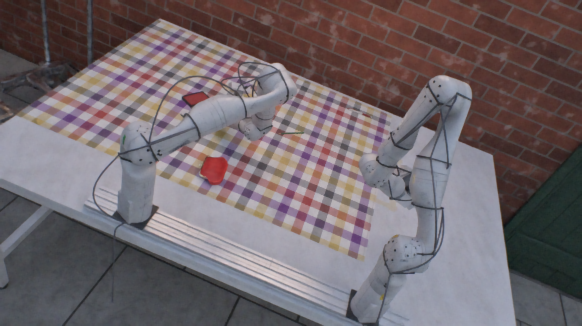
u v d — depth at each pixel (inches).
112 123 66.18
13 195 87.12
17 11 109.33
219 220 58.67
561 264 105.55
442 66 86.40
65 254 81.31
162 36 88.04
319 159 73.86
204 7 93.96
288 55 94.71
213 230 57.22
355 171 74.24
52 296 75.19
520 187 96.74
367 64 90.67
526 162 92.92
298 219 62.73
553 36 77.63
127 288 79.96
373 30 86.28
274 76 50.10
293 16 89.37
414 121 45.48
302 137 76.94
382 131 85.55
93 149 61.46
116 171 59.77
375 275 48.09
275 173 68.32
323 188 68.93
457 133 44.21
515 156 92.86
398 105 93.95
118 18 101.88
